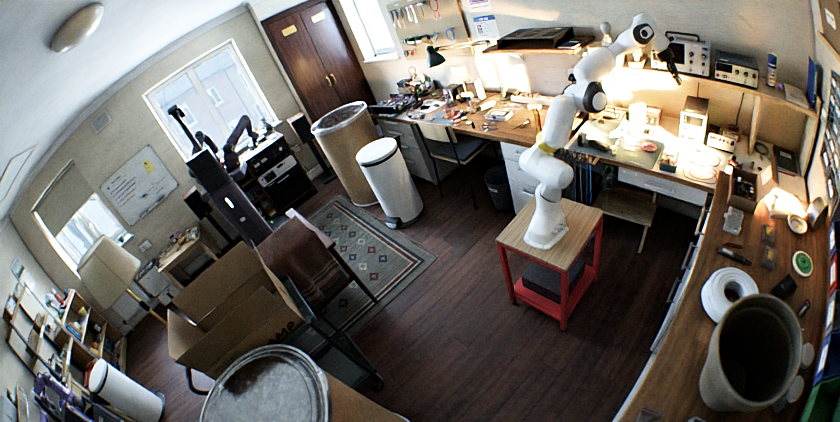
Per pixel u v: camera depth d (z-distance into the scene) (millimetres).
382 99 3962
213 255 3030
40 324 1165
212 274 1209
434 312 1937
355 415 881
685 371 512
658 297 1452
